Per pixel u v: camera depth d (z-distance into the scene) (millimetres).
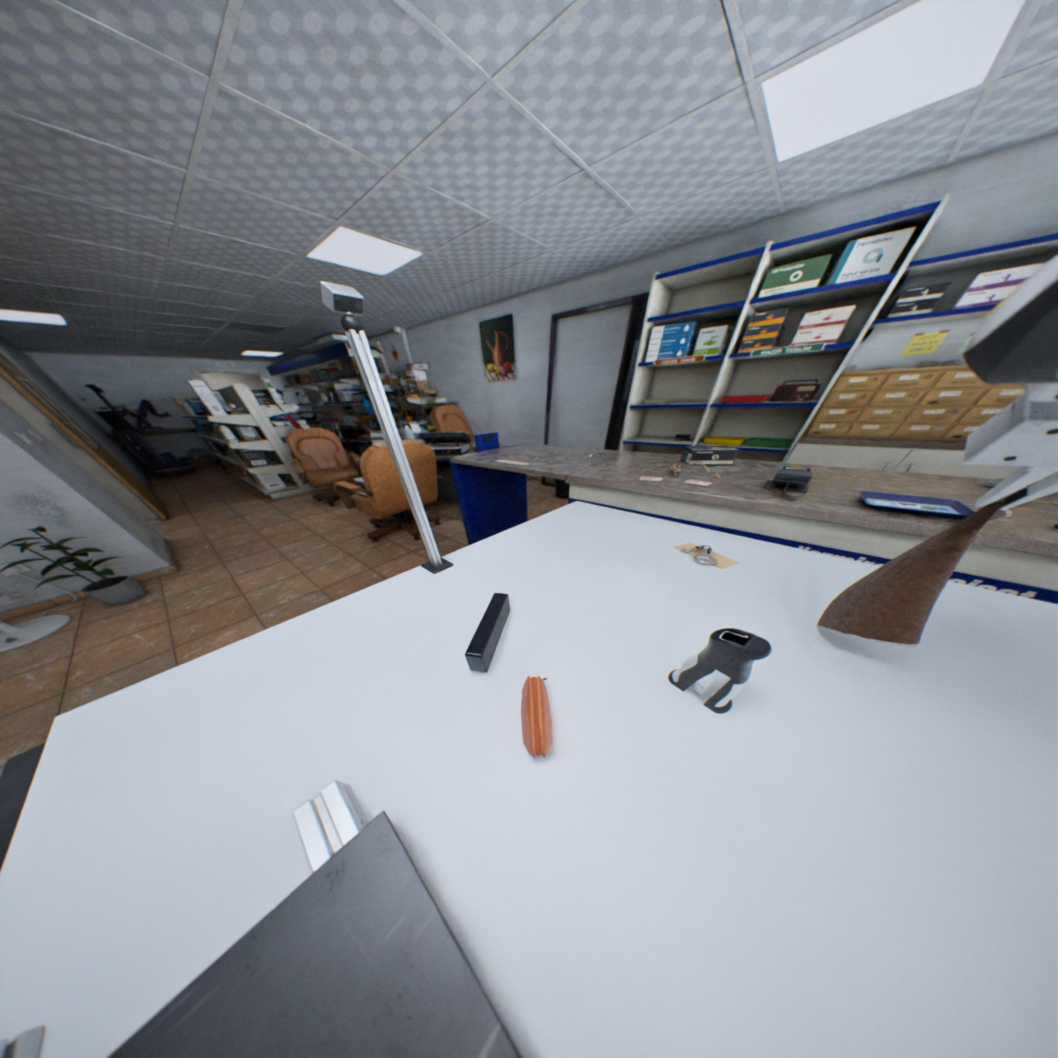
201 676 458
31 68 821
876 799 293
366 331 3954
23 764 354
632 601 585
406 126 1038
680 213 1610
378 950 201
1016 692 388
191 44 781
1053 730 344
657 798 300
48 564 1665
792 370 1959
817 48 846
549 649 482
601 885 248
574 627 526
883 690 397
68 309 2693
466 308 3133
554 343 2800
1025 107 1060
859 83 950
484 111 995
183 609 1678
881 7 762
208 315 3024
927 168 1344
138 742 370
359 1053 169
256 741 366
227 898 249
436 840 277
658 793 304
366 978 191
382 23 754
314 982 190
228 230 1601
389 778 325
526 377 3217
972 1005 195
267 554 2269
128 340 3927
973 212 1347
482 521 2005
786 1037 187
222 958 200
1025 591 622
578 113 1016
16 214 1407
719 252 1875
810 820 281
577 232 1757
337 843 258
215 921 238
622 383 2605
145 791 322
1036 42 855
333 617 574
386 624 551
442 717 385
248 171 1208
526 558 757
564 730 364
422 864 263
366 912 216
